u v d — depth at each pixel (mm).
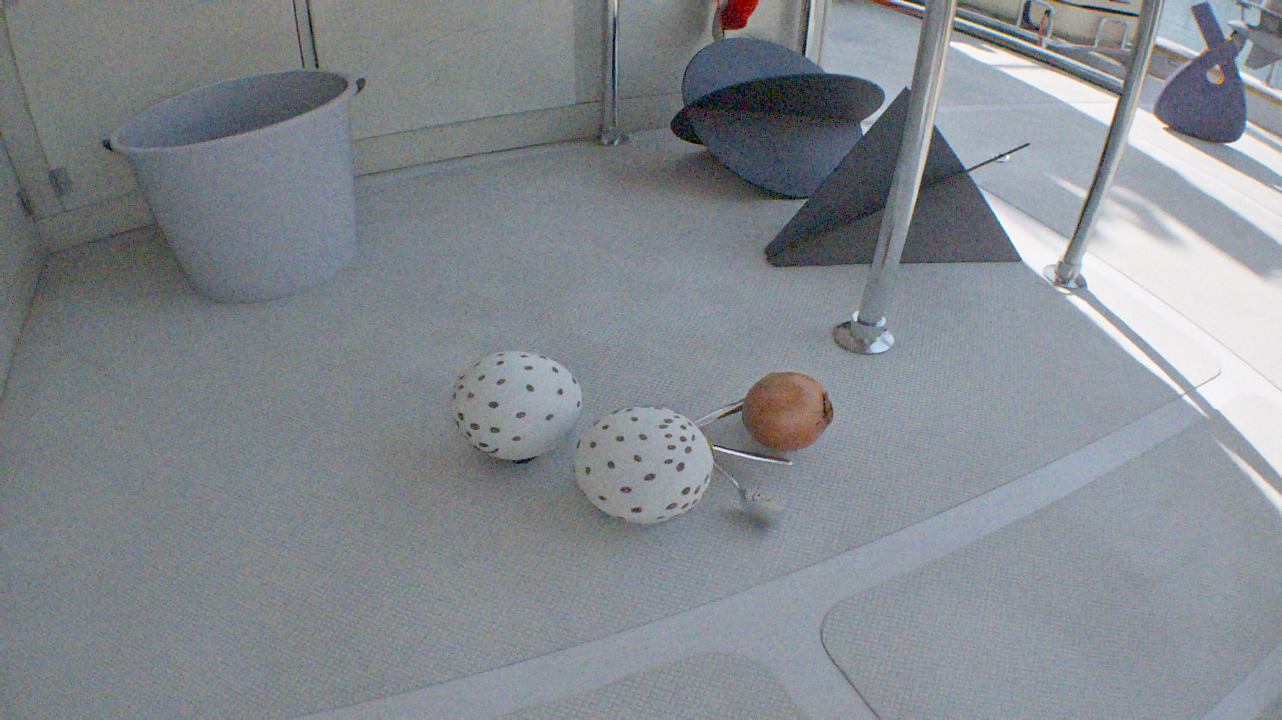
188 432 654
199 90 810
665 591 534
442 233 945
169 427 658
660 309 813
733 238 937
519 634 503
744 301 827
